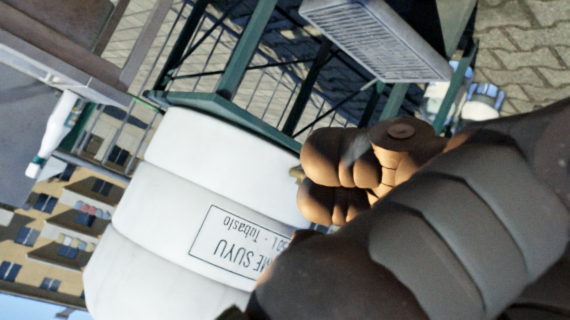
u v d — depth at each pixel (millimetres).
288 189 1562
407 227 51
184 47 1963
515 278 52
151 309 1429
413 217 52
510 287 52
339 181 106
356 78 2774
